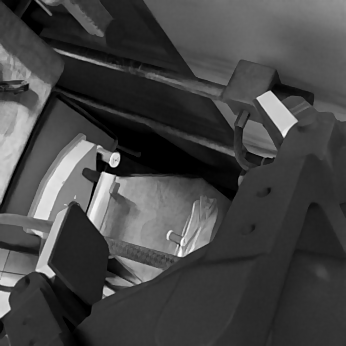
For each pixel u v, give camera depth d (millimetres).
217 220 1615
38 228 351
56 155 732
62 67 654
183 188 1259
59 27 585
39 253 695
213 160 1790
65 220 122
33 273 99
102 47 947
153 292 72
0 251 1644
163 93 1128
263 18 583
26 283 94
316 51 619
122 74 1101
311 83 730
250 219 67
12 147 598
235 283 52
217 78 874
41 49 592
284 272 60
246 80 603
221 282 53
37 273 97
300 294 58
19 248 697
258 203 70
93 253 129
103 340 66
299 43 615
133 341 63
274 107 121
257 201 71
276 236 61
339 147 95
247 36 652
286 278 62
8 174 605
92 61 754
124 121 1753
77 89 1514
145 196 1065
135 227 1061
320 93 755
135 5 672
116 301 75
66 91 1370
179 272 74
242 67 610
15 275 1774
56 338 57
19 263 1787
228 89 603
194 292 54
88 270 120
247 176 80
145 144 2128
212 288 53
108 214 928
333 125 94
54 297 89
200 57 800
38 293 77
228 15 609
